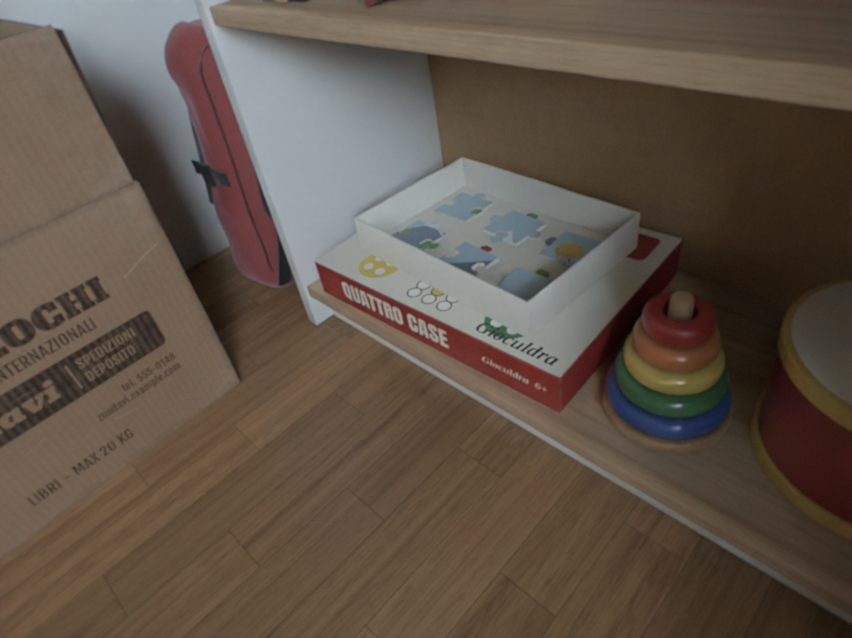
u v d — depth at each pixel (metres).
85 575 0.572
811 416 0.411
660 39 0.296
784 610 0.460
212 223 0.996
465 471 0.603
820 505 0.436
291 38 0.638
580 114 0.675
